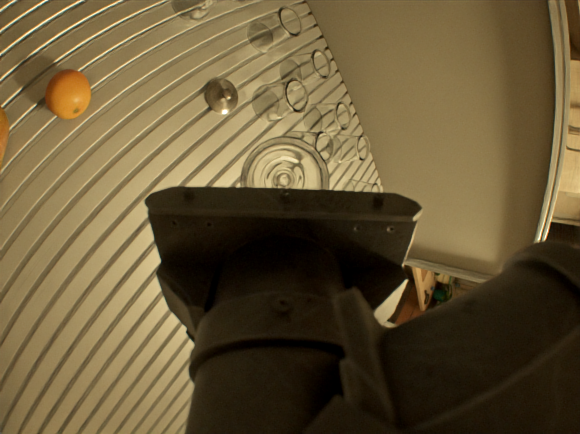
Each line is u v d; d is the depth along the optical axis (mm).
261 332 64
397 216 94
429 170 737
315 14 556
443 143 640
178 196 98
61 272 290
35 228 257
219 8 393
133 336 380
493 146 545
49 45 224
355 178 783
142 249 383
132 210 364
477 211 723
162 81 359
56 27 215
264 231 106
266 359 60
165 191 102
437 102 564
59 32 222
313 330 66
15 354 233
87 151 308
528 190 551
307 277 89
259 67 485
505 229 691
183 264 112
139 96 339
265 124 521
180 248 110
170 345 433
